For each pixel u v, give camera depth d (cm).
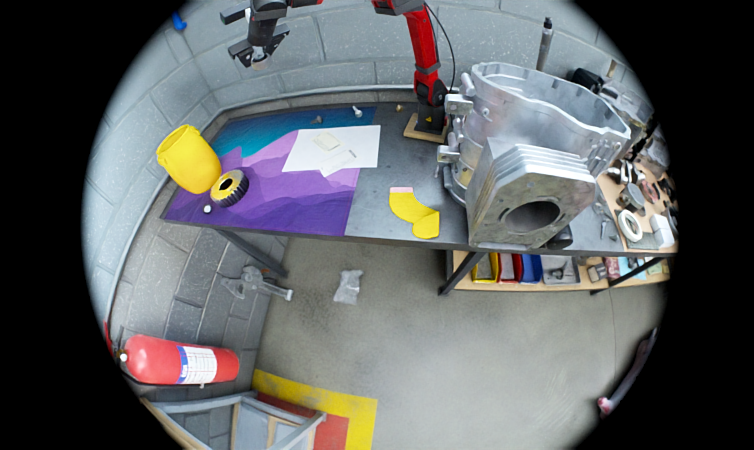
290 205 55.2
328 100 81.1
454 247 48.1
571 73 50.6
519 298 127.7
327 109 79.4
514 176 23.9
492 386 102.0
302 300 140.2
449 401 101.0
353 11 49.5
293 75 71.1
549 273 114.4
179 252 71.0
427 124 62.3
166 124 56.7
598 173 27.9
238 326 107.4
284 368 116.9
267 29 29.0
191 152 50.5
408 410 100.7
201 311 81.7
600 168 27.2
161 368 40.5
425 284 140.0
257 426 81.6
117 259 41.5
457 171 46.0
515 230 34.0
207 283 86.8
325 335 127.5
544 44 32.4
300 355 121.2
